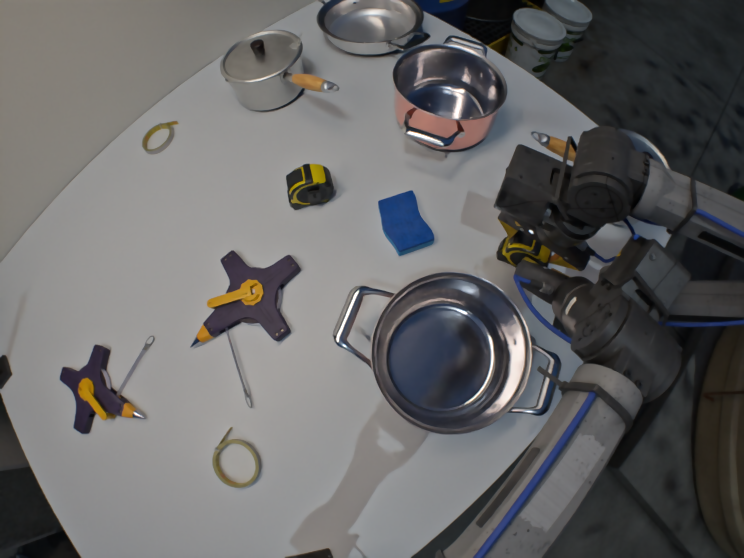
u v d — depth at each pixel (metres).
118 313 0.607
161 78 0.725
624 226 0.610
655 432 1.123
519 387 0.436
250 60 0.634
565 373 0.539
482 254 0.607
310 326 0.585
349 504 0.499
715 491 0.905
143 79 0.689
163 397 0.558
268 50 0.640
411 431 0.529
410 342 0.567
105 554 0.466
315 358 0.570
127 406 0.536
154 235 0.651
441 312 0.578
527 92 0.716
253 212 0.651
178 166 0.697
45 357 0.586
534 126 0.685
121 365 0.577
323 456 0.523
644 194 0.238
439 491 0.498
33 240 0.675
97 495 0.502
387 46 0.719
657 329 0.198
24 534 0.811
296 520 0.493
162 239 0.647
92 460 0.523
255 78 0.616
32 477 0.810
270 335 0.562
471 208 0.633
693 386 1.159
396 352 0.564
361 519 0.490
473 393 0.538
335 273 0.609
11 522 0.745
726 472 0.857
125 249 0.647
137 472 0.518
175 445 0.533
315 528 0.488
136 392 0.561
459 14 1.469
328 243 0.625
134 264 0.635
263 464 0.522
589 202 0.270
